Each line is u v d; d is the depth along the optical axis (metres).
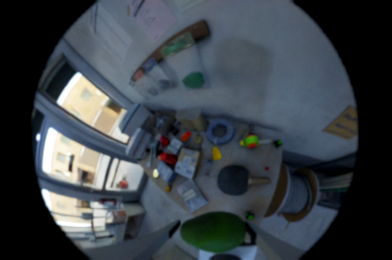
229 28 0.096
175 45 0.153
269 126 0.358
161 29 0.130
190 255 0.408
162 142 0.562
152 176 0.534
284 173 0.365
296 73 0.089
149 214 1.044
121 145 0.981
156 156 0.574
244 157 0.356
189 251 0.466
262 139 0.348
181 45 0.150
